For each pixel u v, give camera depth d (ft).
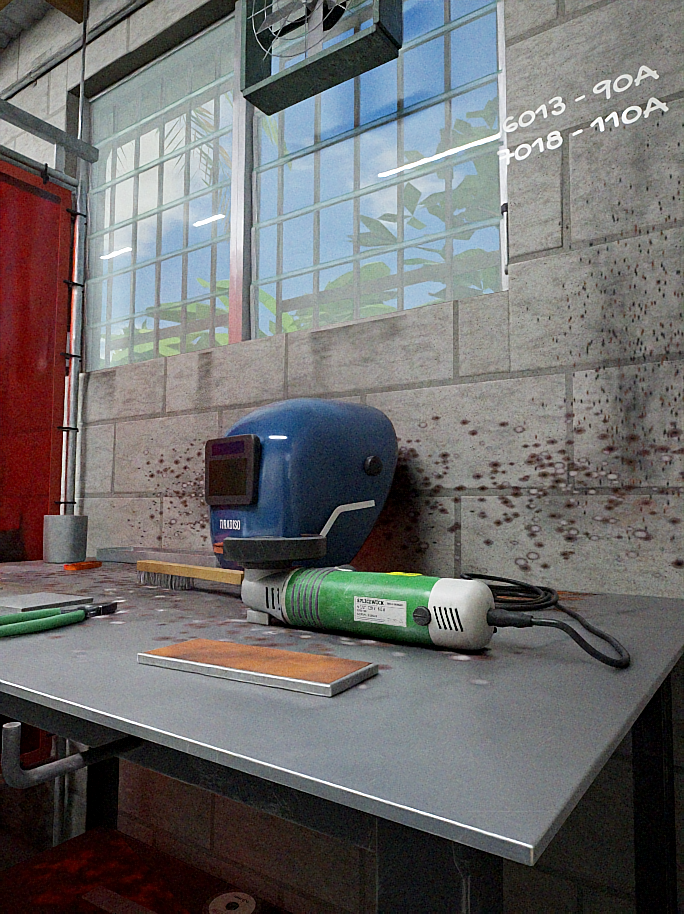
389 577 1.935
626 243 3.247
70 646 1.834
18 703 1.761
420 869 1.024
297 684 1.397
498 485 3.552
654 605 2.652
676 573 3.030
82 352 6.353
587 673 1.565
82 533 4.512
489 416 3.617
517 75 3.651
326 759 1.027
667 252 3.140
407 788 0.923
